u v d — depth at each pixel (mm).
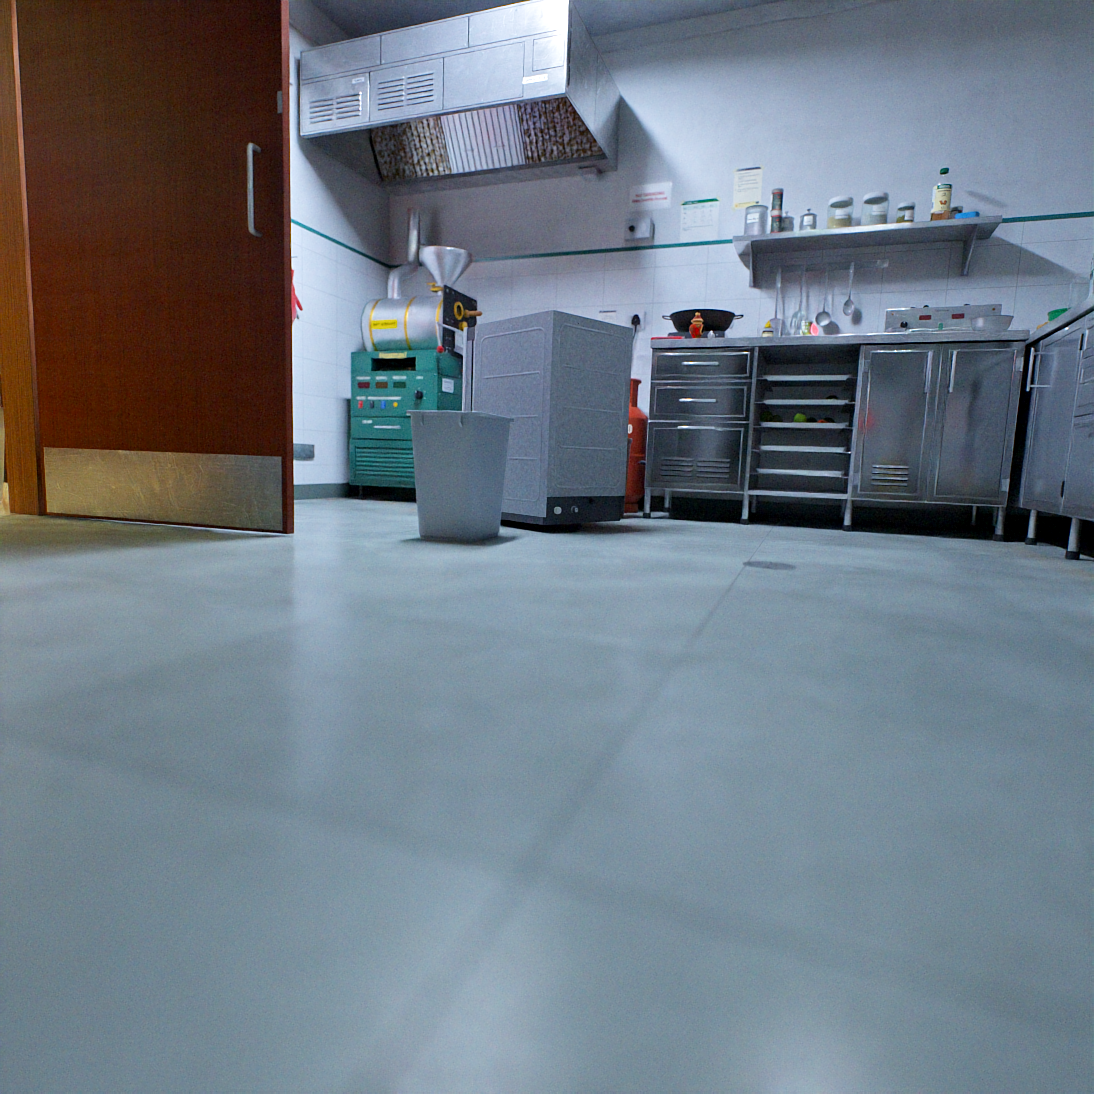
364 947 400
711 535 2801
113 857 478
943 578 1880
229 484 2312
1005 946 420
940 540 2936
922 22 3406
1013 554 2512
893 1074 328
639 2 3666
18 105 2457
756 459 3650
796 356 3483
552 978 381
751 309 3821
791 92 3644
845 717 799
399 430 3956
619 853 505
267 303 2192
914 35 3423
